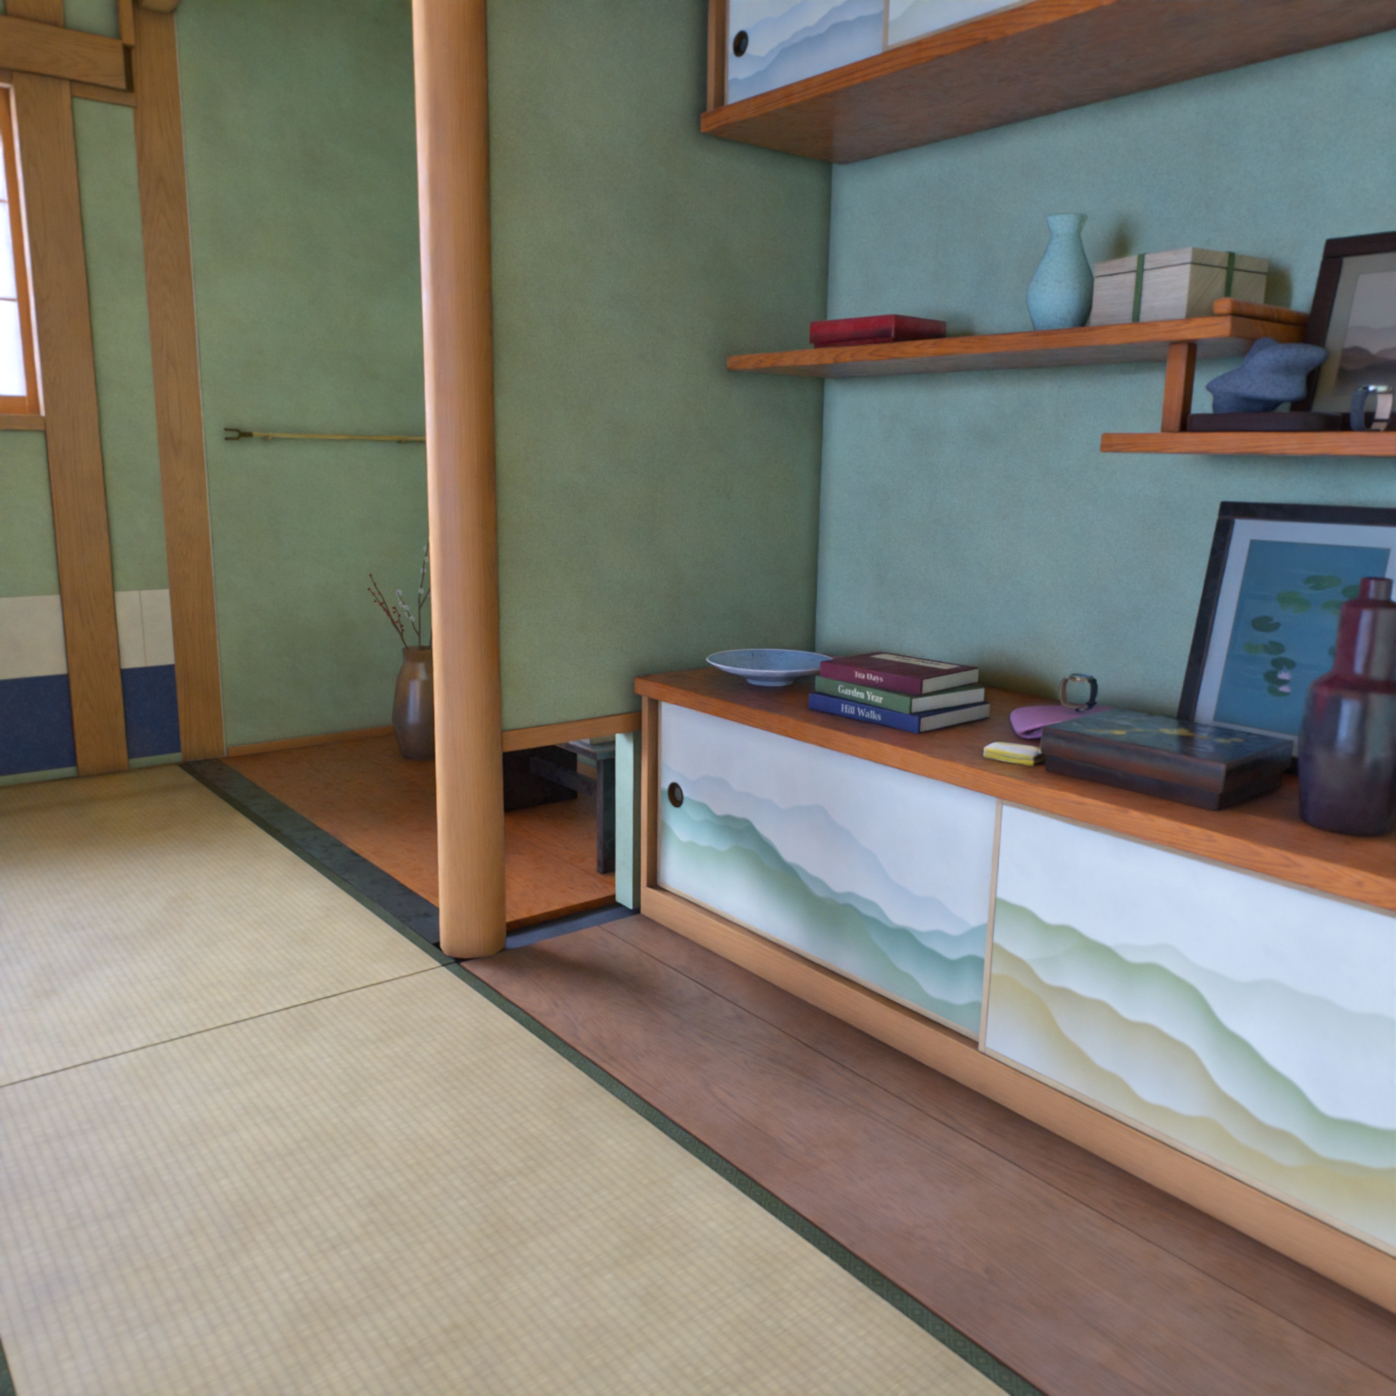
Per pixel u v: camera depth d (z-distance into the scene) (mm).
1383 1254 1382
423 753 3744
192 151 3402
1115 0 1602
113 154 3284
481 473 2133
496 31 2040
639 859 2553
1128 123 2017
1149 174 1999
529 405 2202
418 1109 1772
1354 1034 1384
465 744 2216
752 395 2528
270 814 3171
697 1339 1322
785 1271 1435
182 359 3482
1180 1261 1463
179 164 3389
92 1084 1825
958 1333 1337
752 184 2433
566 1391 1246
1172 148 1962
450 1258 1447
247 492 3659
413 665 3704
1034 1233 1511
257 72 3473
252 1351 1293
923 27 1876
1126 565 2116
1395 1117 1358
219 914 2495
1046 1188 1605
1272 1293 1410
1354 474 1798
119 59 3228
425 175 2030
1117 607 2140
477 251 2057
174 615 3590
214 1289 1387
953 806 1852
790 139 2330
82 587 3410
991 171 2243
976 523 2365
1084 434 2152
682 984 2202
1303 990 1425
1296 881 1391
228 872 2741
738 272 2449
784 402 2587
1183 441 1679
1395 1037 1348
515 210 2118
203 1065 1887
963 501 2384
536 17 2081
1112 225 2062
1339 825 1459
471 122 2012
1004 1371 1283
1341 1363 1302
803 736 2037
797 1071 1899
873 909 2018
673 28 2256
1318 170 1789
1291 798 1619
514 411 2185
